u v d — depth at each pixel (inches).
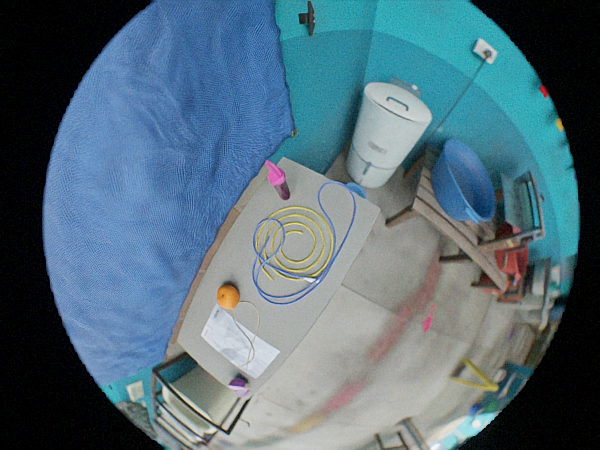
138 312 5.02
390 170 32.50
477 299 30.35
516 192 11.26
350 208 16.96
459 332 27.97
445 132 24.12
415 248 37.90
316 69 12.54
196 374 13.21
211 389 11.67
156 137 3.75
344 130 36.68
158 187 5.05
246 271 15.52
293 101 13.79
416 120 17.74
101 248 2.44
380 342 31.35
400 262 37.18
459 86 12.28
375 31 12.47
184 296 10.96
